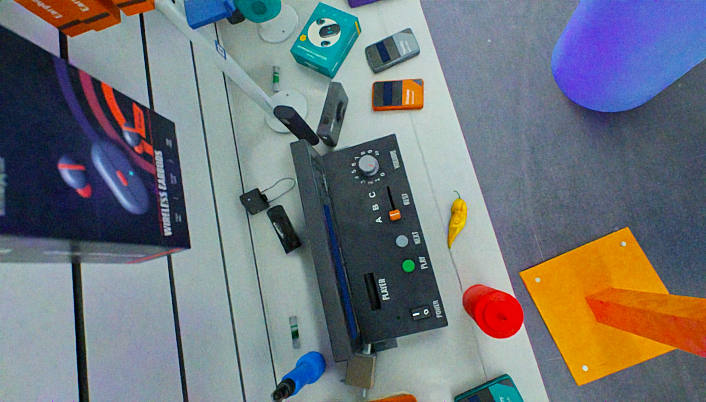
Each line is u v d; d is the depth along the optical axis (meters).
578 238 1.383
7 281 0.252
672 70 1.134
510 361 0.540
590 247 1.358
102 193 0.167
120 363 0.320
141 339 0.349
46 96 0.152
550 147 1.462
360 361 0.552
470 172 0.601
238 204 0.621
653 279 1.300
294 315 0.616
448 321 0.566
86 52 0.379
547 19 1.559
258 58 0.723
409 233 0.551
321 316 0.606
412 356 0.567
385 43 0.658
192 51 0.614
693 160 1.354
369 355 0.553
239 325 0.523
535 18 1.571
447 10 1.658
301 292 0.620
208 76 0.641
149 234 0.189
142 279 0.370
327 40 0.653
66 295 0.290
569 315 1.332
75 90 0.167
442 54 1.625
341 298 0.478
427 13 1.675
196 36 0.439
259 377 0.538
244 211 0.636
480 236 0.580
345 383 0.551
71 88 0.165
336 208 0.581
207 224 0.513
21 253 0.146
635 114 1.422
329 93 0.614
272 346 0.603
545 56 1.532
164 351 0.373
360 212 0.572
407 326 0.527
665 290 1.287
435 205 0.602
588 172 1.418
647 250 1.331
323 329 0.602
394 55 0.650
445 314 0.521
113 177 0.175
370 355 0.553
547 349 1.337
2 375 0.235
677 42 1.002
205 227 0.506
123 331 0.332
